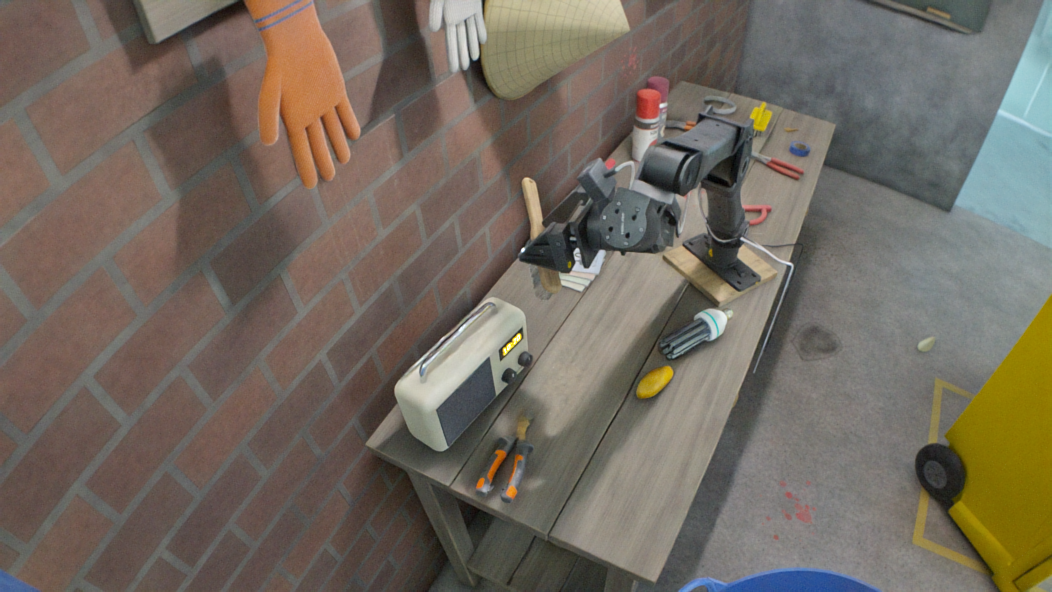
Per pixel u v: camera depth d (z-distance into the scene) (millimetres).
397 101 784
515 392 1092
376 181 825
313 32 514
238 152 582
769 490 1844
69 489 528
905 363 2147
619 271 1276
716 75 2407
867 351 2179
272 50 485
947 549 1705
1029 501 1442
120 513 608
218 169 568
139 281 533
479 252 1201
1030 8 1778
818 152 1606
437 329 1172
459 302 1210
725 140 787
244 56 525
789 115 1741
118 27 382
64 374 483
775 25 2489
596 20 872
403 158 857
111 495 588
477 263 1212
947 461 1681
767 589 1236
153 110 461
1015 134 3471
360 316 928
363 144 764
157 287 558
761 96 2835
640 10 1396
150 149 479
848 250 2533
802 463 1898
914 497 1816
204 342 652
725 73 2549
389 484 1231
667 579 1685
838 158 2892
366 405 1043
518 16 822
